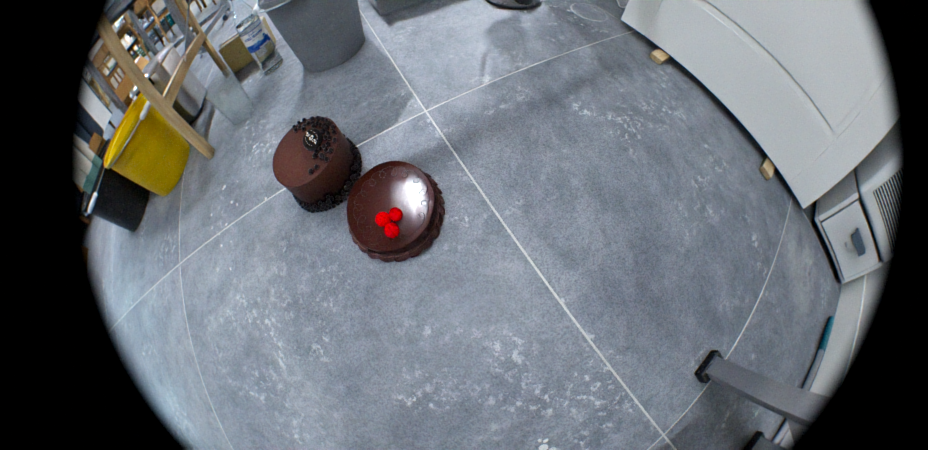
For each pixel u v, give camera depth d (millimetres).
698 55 582
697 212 428
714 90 581
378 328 330
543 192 452
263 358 268
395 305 351
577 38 708
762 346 256
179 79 360
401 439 234
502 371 304
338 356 298
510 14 770
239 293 322
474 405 275
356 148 478
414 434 242
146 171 304
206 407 155
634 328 328
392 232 355
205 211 399
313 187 368
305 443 195
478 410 270
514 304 357
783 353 225
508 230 418
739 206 430
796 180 400
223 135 520
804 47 275
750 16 384
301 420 221
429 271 381
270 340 290
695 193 450
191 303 279
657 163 486
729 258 372
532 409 270
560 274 380
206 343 244
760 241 381
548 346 323
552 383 292
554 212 434
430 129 520
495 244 405
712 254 380
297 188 353
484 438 244
